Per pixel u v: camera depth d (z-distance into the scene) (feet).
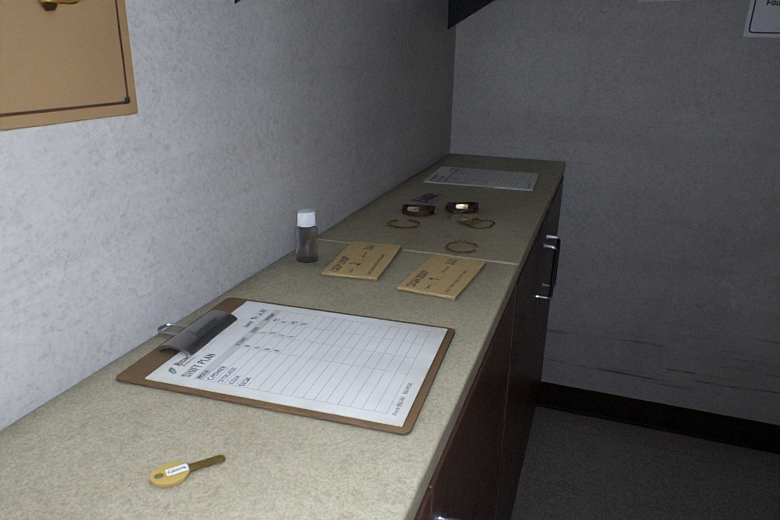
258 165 2.998
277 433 1.799
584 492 5.888
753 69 5.554
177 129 2.400
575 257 6.611
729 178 5.887
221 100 2.648
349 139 4.026
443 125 6.300
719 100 5.716
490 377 2.716
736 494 5.909
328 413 1.883
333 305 2.691
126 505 1.511
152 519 1.468
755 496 5.889
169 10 2.276
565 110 6.188
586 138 6.203
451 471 2.055
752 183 5.836
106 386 2.027
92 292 2.092
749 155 5.773
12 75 1.646
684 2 5.572
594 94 6.053
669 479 6.093
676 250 6.247
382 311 2.640
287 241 3.383
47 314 1.928
